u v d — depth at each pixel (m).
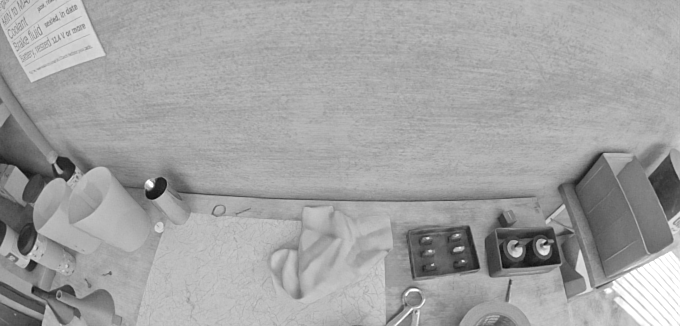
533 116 0.348
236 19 0.268
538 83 0.302
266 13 0.263
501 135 0.386
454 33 0.268
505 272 0.390
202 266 0.454
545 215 0.606
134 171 0.524
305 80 0.332
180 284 0.427
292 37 0.286
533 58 0.275
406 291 0.415
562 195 0.475
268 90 0.346
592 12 0.205
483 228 0.487
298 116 0.380
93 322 0.327
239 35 0.284
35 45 0.245
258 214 0.533
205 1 0.248
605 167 0.369
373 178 0.489
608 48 0.233
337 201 0.548
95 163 0.513
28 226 0.319
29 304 0.579
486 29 0.258
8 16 0.183
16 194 0.481
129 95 0.351
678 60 0.189
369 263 0.443
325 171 0.479
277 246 0.484
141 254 0.464
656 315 0.709
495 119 0.361
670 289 0.763
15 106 0.333
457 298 0.404
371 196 0.538
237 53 0.302
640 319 0.759
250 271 0.451
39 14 0.207
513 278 0.412
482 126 0.374
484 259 0.445
